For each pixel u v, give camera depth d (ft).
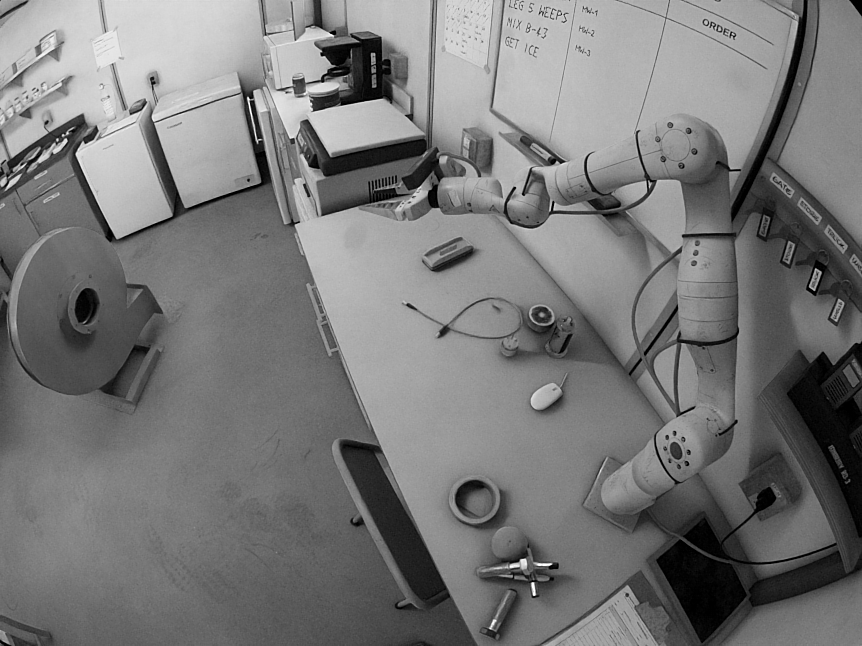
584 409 2.863
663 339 2.580
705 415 1.611
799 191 1.249
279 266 7.448
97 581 3.656
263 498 4.821
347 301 3.446
